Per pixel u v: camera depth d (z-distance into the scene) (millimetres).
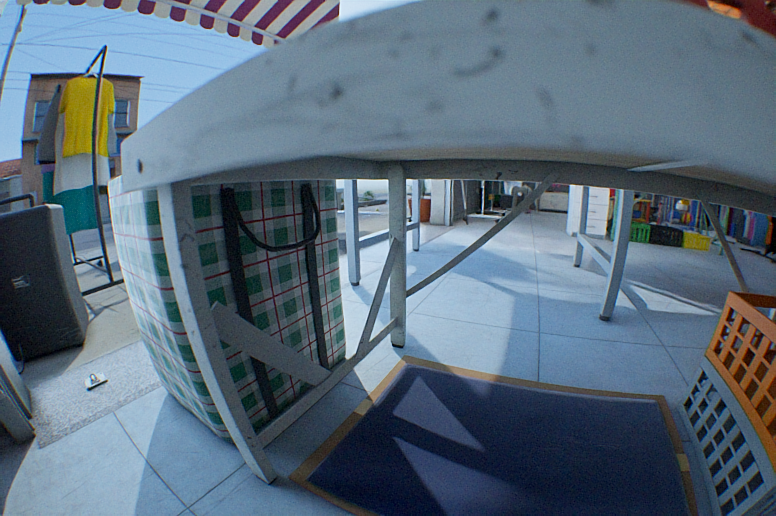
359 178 637
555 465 357
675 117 51
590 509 249
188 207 237
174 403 508
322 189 586
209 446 411
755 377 189
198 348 274
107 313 909
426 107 86
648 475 267
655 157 281
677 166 286
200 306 260
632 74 54
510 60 70
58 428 297
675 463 261
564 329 850
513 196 5835
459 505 308
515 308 1040
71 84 721
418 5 74
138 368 601
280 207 489
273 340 388
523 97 72
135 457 329
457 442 447
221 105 128
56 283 552
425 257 1830
